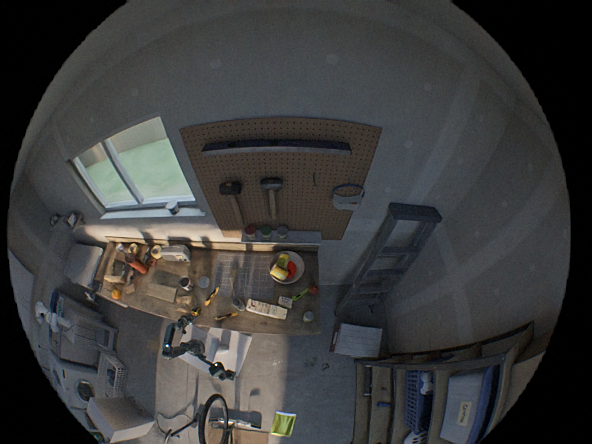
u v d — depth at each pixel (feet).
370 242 4.569
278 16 0.951
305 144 2.179
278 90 1.777
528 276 1.017
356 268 5.958
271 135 2.251
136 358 4.939
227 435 3.157
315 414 4.401
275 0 0.756
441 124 1.781
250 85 1.706
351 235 4.318
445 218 3.580
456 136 1.848
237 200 3.313
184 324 3.302
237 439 3.586
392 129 2.072
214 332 6.124
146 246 4.858
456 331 2.688
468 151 1.983
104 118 1.534
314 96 1.831
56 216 3.246
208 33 1.034
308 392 4.956
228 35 1.110
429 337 3.637
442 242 3.759
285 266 4.323
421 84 1.393
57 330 2.160
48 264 2.999
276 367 5.527
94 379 2.935
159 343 5.583
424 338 3.843
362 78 1.548
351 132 2.147
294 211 3.548
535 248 0.912
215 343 3.964
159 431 2.993
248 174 2.817
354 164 2.587
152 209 3.765
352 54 1.304
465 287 2.745
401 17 0.680
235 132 2.191
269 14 0.923
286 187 3.045
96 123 1.531
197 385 4.833
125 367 4.463
